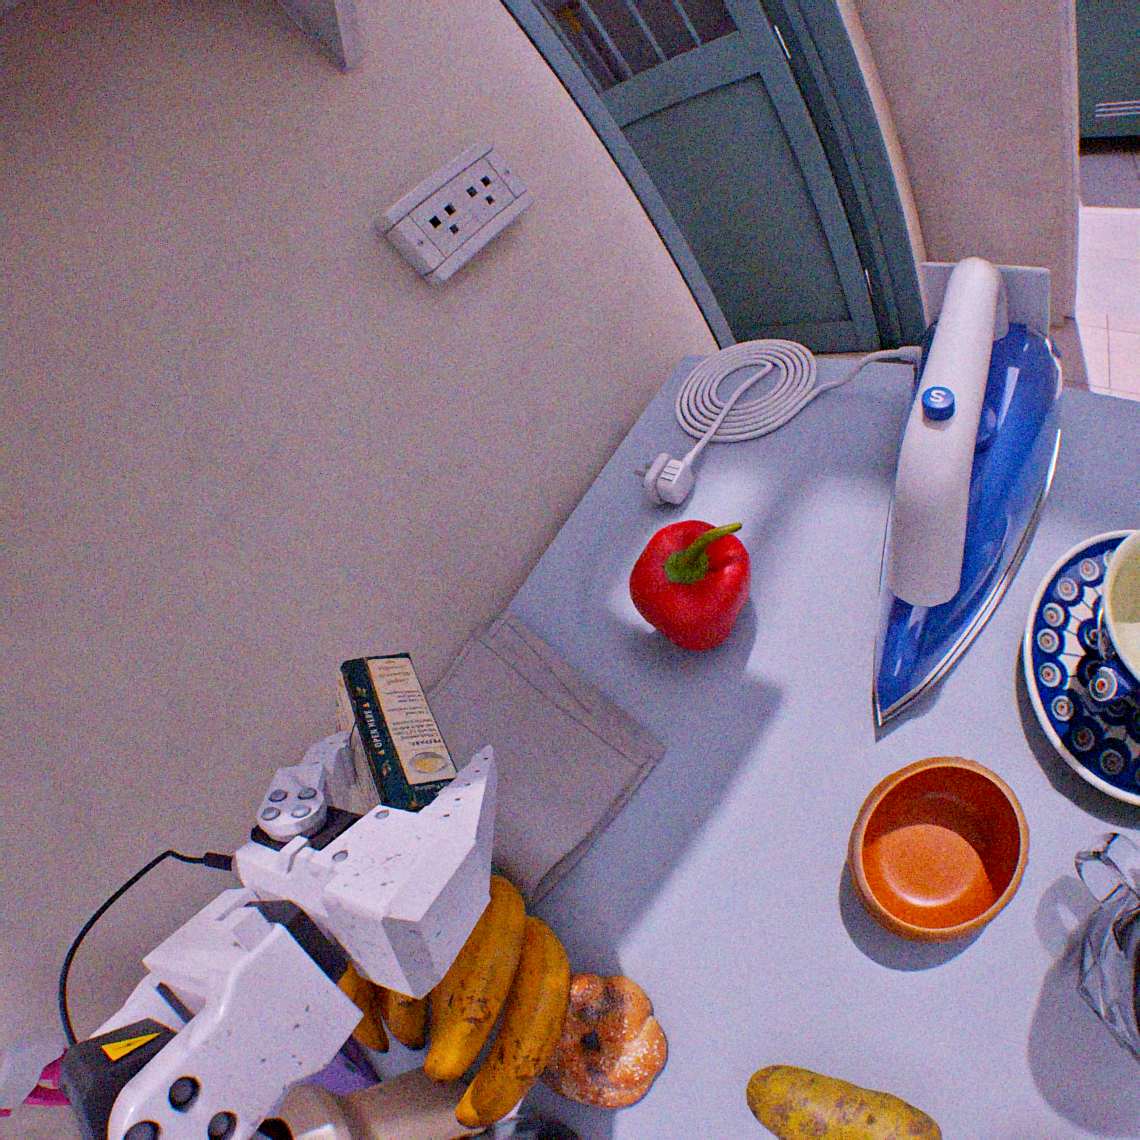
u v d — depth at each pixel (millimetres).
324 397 348
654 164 1211
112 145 178
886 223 1045
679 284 554
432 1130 193
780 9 671
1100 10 753
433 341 391
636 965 252
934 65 690
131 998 69
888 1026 165
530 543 520
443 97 312
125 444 257
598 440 541
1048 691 195
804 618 318
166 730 318
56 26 122
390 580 429
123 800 297
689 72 890
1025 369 224
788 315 1503
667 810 301
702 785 298
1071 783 175
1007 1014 136
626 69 945
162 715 315
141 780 307
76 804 267
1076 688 187
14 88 123
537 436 489
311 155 271
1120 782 150
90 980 273
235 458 315
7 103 125
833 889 222
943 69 685
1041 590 216
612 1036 210
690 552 305
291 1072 60
